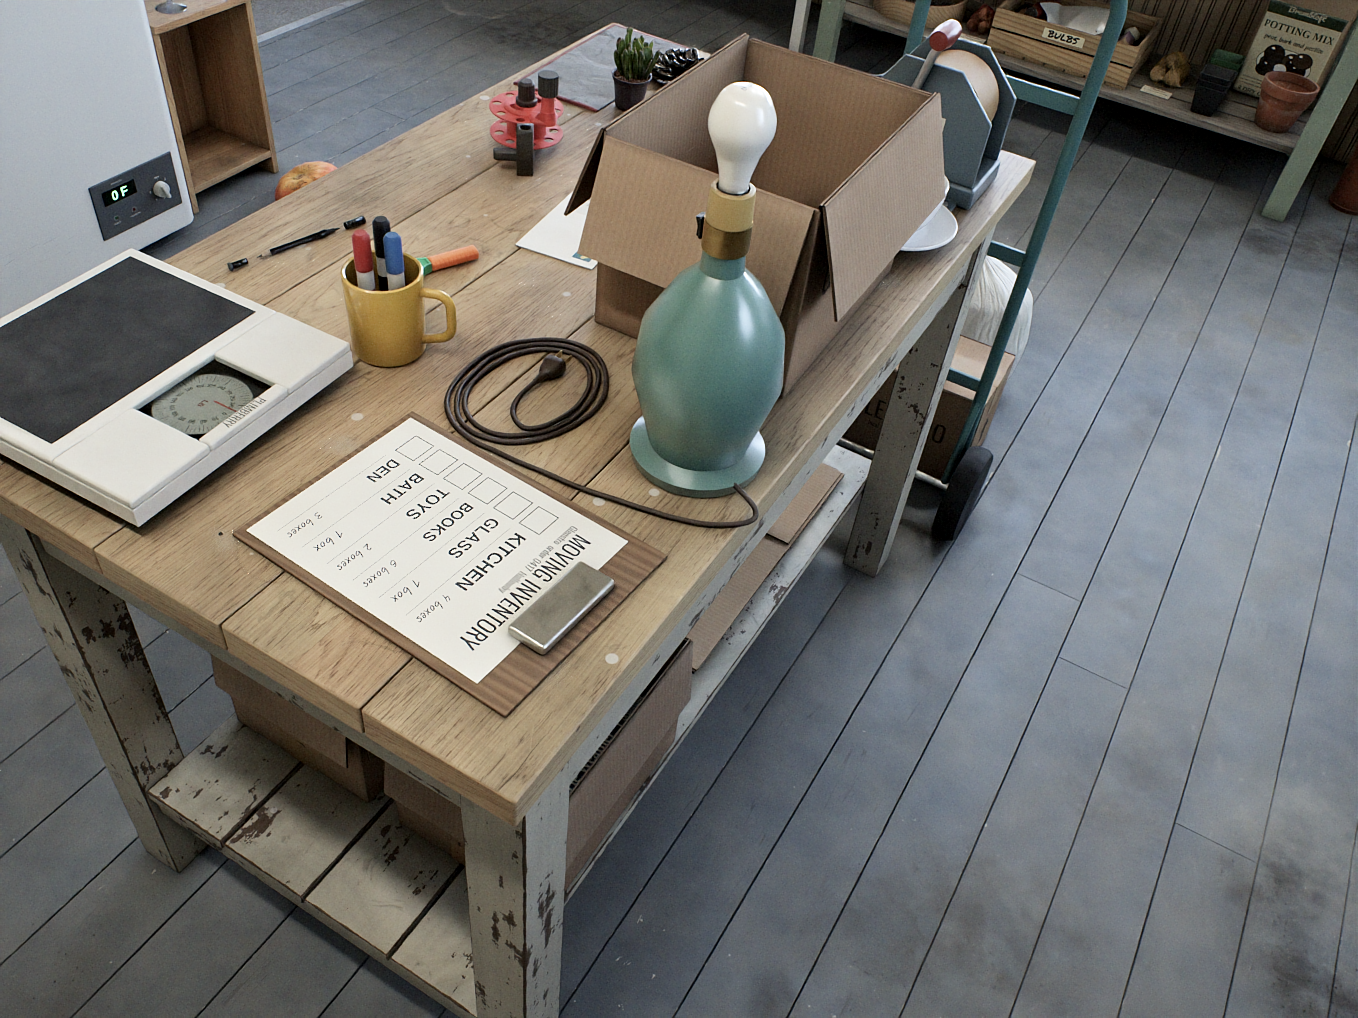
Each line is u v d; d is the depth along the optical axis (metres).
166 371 1.076
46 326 1.106
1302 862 1.825
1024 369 2.742
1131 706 2.025
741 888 1.706
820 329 1.226
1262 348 2.903
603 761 1.327
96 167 2.508
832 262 1.078
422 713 0.883
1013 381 2.703
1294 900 1.776
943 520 2.181
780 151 1.391
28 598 1.266
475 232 1.392
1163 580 2.263
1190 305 3.023
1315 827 1.876
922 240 1.455
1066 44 3.527
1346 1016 1.647
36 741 1.777
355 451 1.084
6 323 1.106
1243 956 1.700
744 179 0.910
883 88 1.279
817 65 1.302
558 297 1.308
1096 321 2.925
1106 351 2.830
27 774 1.735
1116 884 1.768
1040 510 2.380
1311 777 1.949
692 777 1.838
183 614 0.953
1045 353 2.799
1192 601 2.228
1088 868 1.783
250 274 1.285
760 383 1.004
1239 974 1.679
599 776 1.333
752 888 1.708
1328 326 3.010
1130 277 3.100
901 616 2.130
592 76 1.738
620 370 1.219
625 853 1.731
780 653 2.040
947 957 1.657
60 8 2.285
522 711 0.893
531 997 1.207
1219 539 2.365
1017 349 2.505
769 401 1.029
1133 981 1.657
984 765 1.906
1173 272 3.140
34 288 2.500
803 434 1.170
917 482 2.409
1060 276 3.070
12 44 2.231
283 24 3.788
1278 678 2.104
